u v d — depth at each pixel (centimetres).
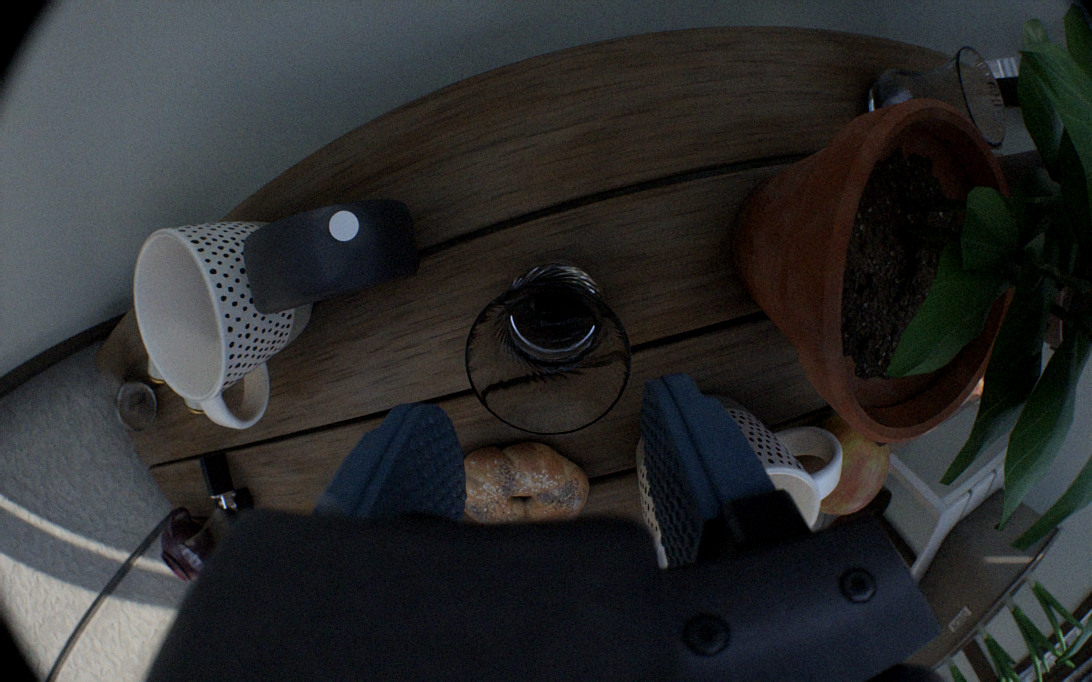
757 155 17.4
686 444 6.2
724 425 6.3
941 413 10.2
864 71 14.6
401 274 14.8
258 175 22.5
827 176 8.4
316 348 21.6
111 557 17.5
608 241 19.4
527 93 16.5
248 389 18.2
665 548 7.5
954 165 8.4
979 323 5.1
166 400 23.7
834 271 8.3
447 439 9.5
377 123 16.8
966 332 5.3
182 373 14.0
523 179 18.2
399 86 20.3
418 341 21.4
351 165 17.6
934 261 10.0
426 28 14.5
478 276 20.0
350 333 21.2
